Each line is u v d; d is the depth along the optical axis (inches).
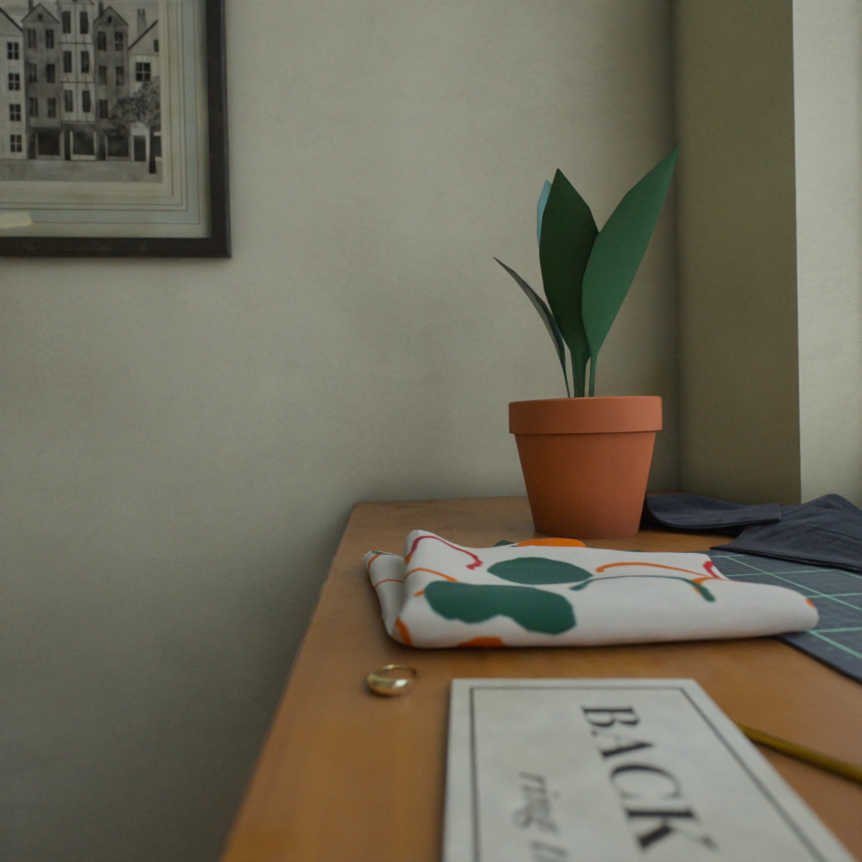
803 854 5.41
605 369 33.27
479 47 32.36
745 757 6.96
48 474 30.86
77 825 31.28
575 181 32.94
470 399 32.65
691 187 31.58
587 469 19.91
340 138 31.82
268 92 31.46
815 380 23.90
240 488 31.69
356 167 31.92
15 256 30.48
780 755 7.24
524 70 32.59
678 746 7.24
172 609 31.50
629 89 33.11
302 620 32.09
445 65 32.22
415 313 32.32
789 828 5.75
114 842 31.46
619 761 6.96
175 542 31.46
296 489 31.94
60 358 30.81
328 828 6.16
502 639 10.54
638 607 10.89
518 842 5.67
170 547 31.44
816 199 23.77
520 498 31.58
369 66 31.88
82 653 31.15
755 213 26.29
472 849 5.60
